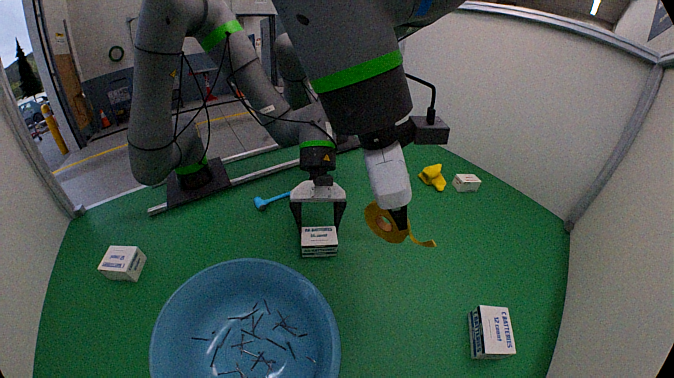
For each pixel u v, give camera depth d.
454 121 1.032
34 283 0.234
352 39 0.147
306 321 0.365
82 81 2.571
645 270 0.136
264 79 0.525
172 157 0.498
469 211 0.699
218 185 0.704
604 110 0.406
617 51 0.284
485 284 0.455
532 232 0.605
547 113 0.619
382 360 0.328
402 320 0.396
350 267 0.509
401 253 0.548
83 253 0.407
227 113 3.646
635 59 0.234
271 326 0.373
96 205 0.584
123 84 3.323
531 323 0.343
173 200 0.621
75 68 2.160
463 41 0.811
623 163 0.355
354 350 0.345
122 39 2.799
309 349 0.333
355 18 0.137
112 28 2.522
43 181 0.369
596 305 0.231
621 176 0.349
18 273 0.190
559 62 0.498
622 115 0.347
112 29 2.534
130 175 1.905
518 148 0.783
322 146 0.516
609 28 2.333
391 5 0.143
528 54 0.593
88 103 2.690
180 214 0.607
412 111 1.242
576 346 0.212
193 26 0.333
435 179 0.817
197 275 0.321
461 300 0.426
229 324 0.363
